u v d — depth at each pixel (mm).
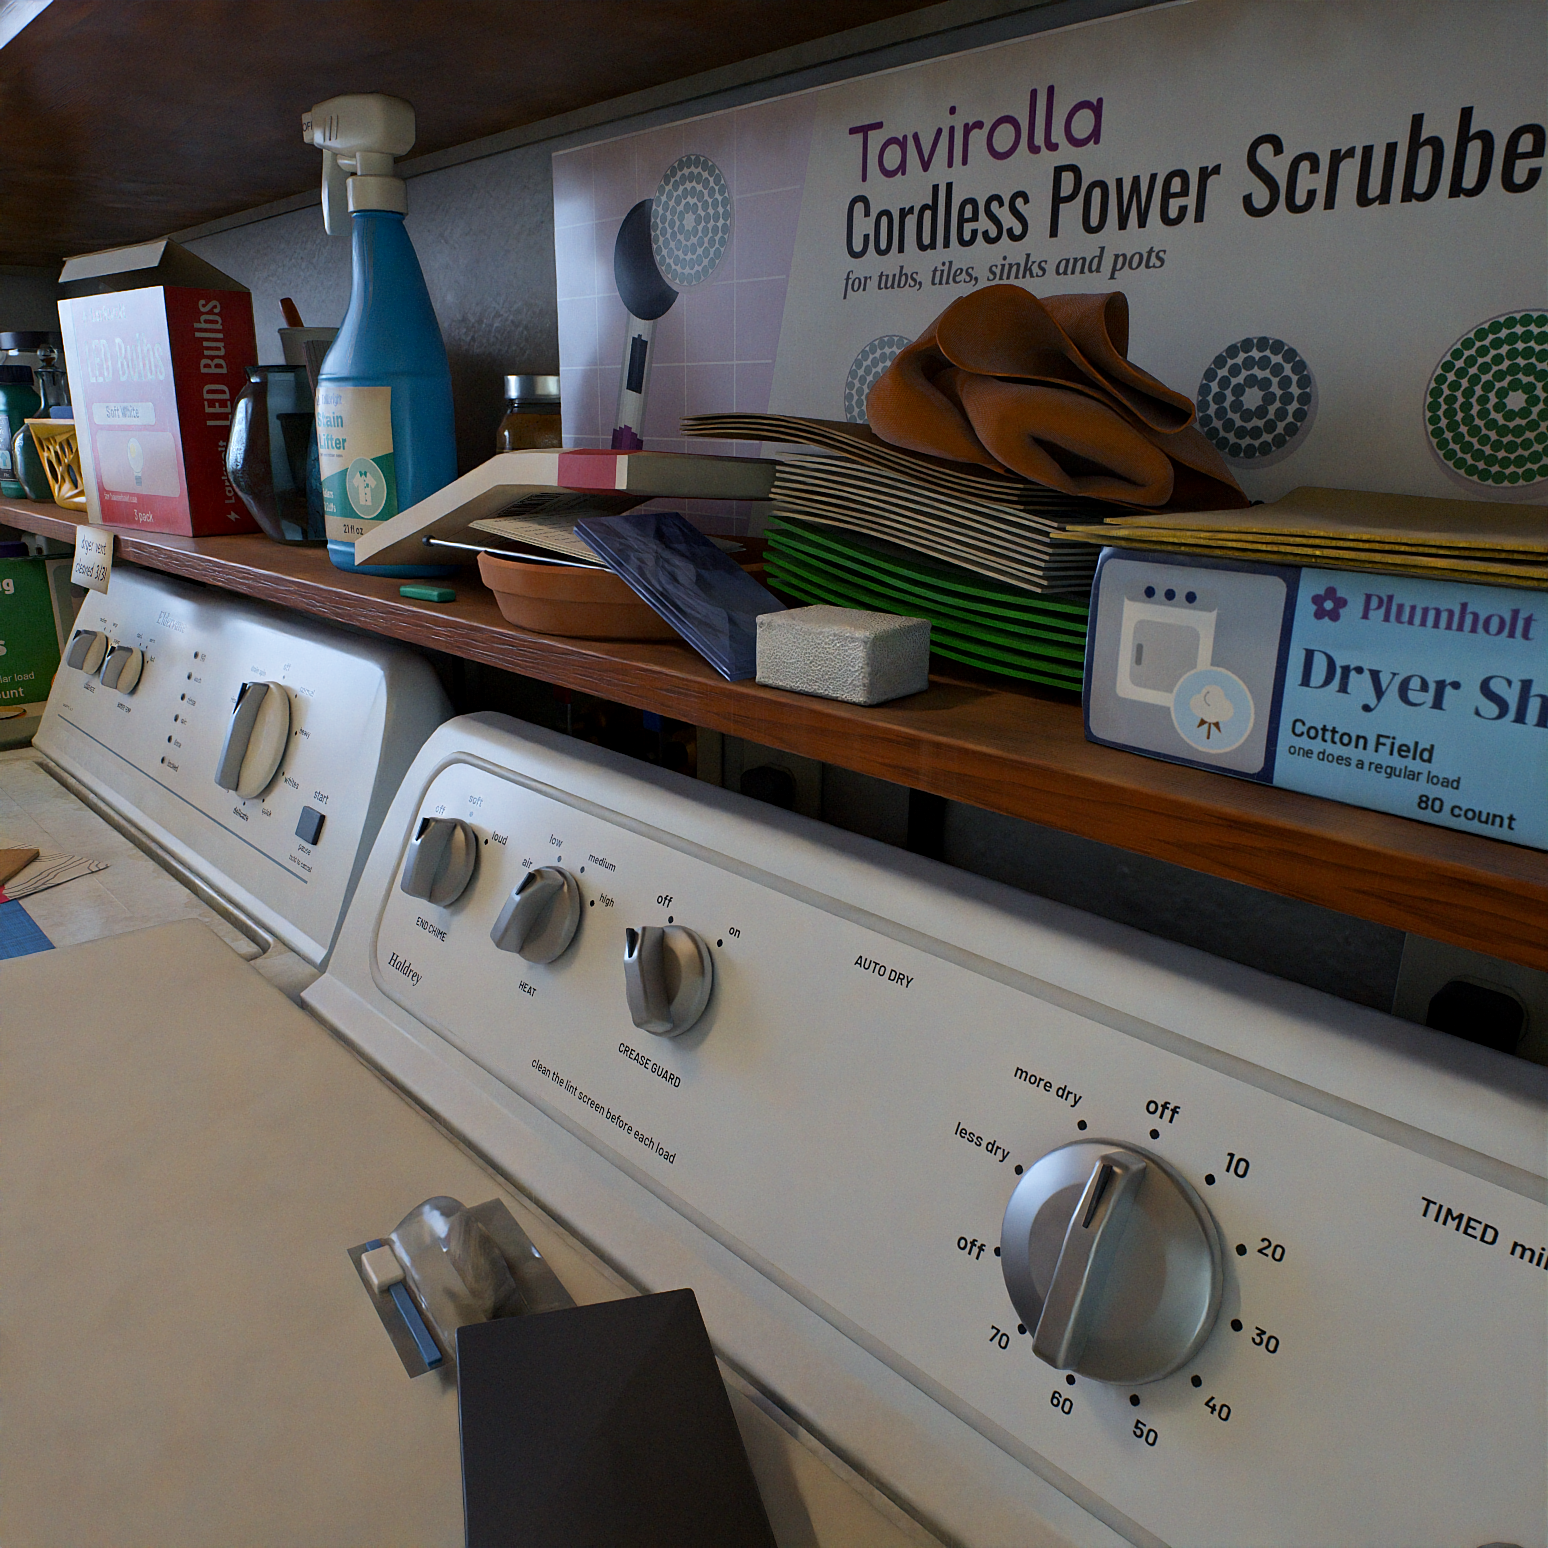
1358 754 301
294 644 819
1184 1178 333
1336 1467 295
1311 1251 311
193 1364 394
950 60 493
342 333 679
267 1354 398
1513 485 378
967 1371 365
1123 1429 330
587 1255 470
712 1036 467
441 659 1088
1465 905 267
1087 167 460
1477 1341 282
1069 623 401
